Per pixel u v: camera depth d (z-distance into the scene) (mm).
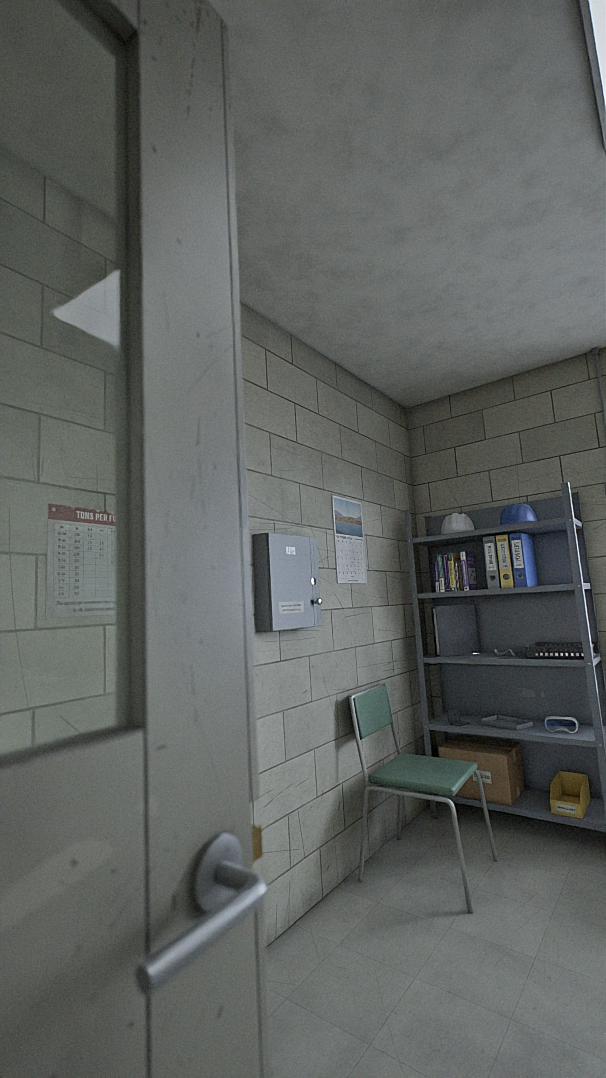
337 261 1980
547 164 1585
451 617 2976
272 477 2221
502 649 2991
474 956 1726
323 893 2124
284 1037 1444
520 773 2801
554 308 2392
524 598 2939
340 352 2697
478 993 1564
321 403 2634
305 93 1324
